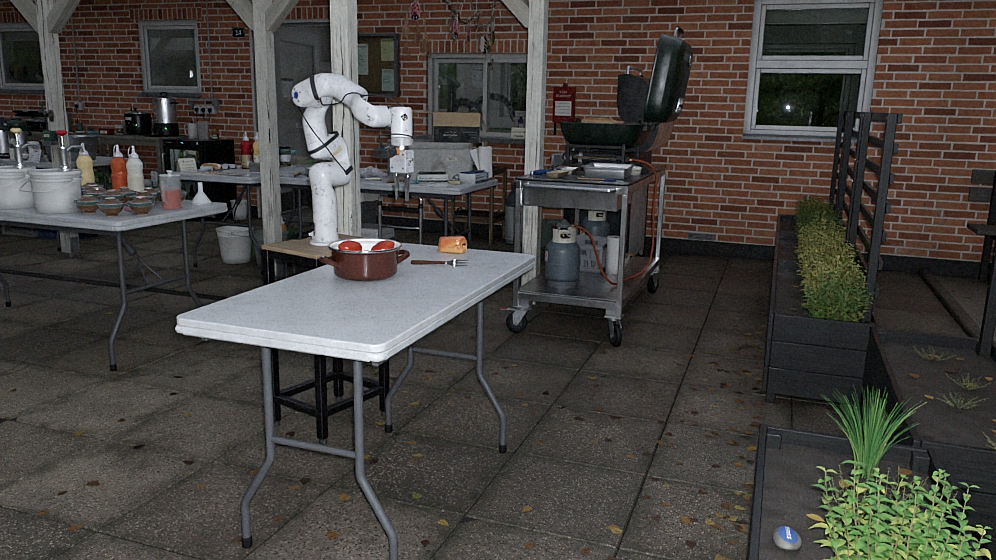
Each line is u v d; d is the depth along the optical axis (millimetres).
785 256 4966
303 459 2834
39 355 3890
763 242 6740
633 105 5751
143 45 8606
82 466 2743
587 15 6865
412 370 3795
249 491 2219
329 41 12407
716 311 5019
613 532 2392
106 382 3547
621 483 2708
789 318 3359
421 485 2662
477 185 5352
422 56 7467
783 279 4276
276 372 3068
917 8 6004
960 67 5984
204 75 8359
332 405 2992
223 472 2723
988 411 2440
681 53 4541
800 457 2101
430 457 2873
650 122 4800
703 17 6541
